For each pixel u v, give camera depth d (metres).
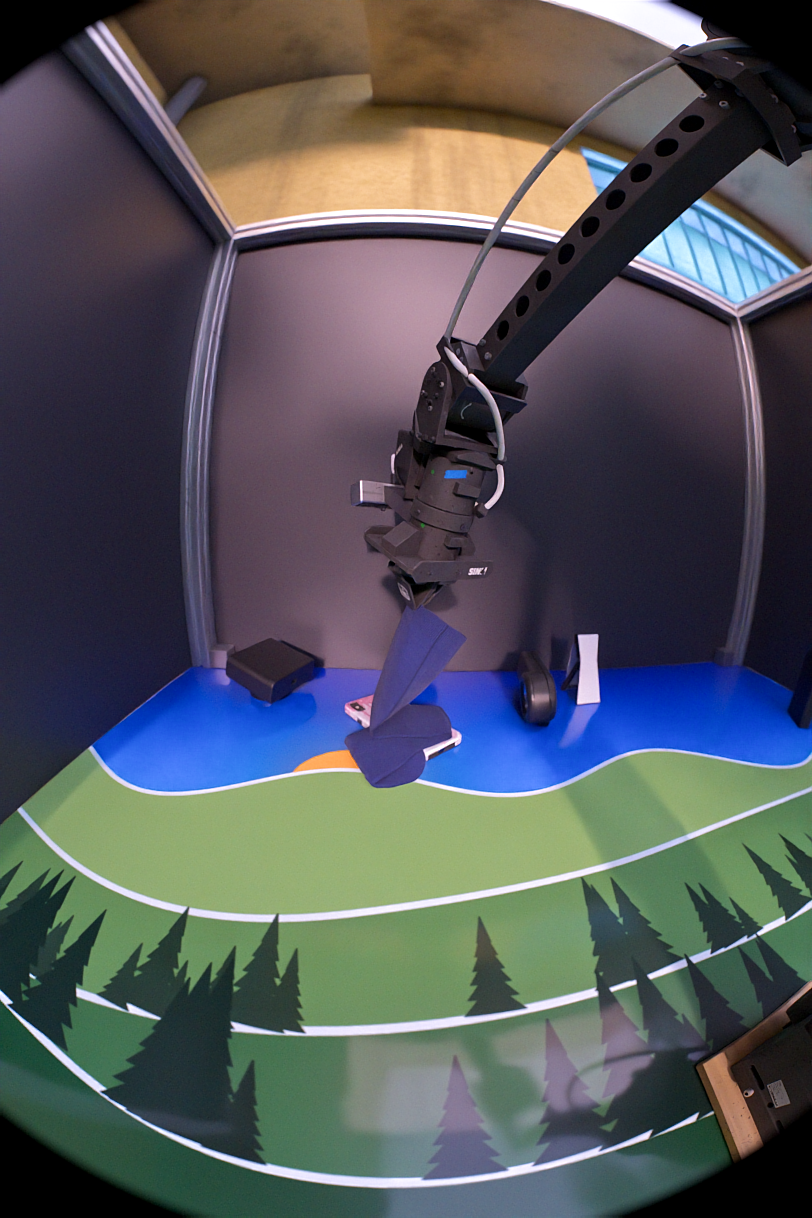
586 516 0.599
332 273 0.497
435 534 0.341
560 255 0.162
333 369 0.543
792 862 0.147
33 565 0.254
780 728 0.359
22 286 0.132
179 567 0.566
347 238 0.477
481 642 0.646
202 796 0.299
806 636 0.439
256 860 0.236
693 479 0.579
